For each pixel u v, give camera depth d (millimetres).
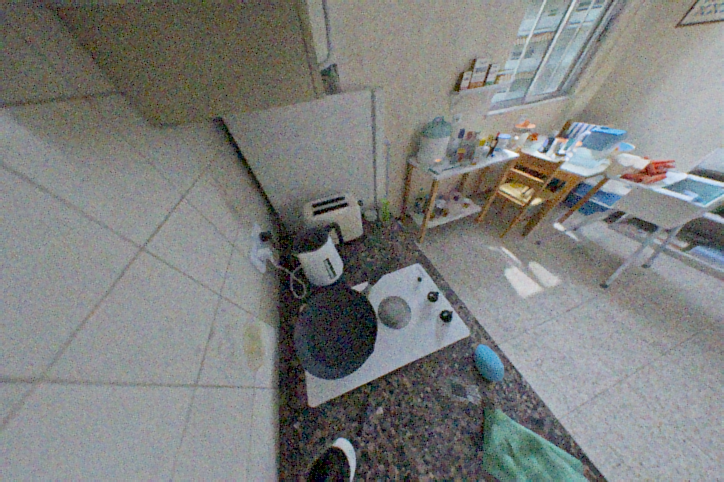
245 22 261
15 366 122
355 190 875
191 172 368
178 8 236
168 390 206
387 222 893
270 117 570
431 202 1509
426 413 403
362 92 606
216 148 508
